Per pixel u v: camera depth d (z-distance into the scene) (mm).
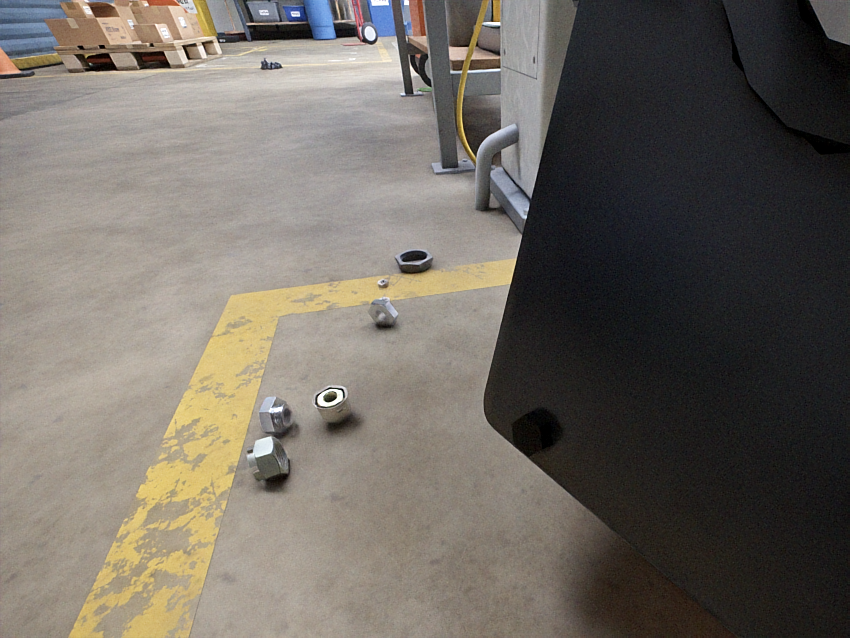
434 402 378
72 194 851
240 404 380
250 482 317
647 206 116
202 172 954
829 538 104
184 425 362
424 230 676
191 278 567
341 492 309
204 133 1275
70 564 272
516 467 322
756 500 114
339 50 4083
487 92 838
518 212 651
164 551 277
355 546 277
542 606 247
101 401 387
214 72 2684
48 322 491
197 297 528
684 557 136
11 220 746
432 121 1347
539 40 512
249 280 559
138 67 2918
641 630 237
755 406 108
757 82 90
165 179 918
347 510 297
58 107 1715
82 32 2742
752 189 97
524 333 164
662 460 133
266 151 1090
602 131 120
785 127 90
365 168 953
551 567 264
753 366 106
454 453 334
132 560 272
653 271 119
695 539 132
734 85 94
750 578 121
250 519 293
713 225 105
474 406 373
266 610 248
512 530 283
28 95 2014
